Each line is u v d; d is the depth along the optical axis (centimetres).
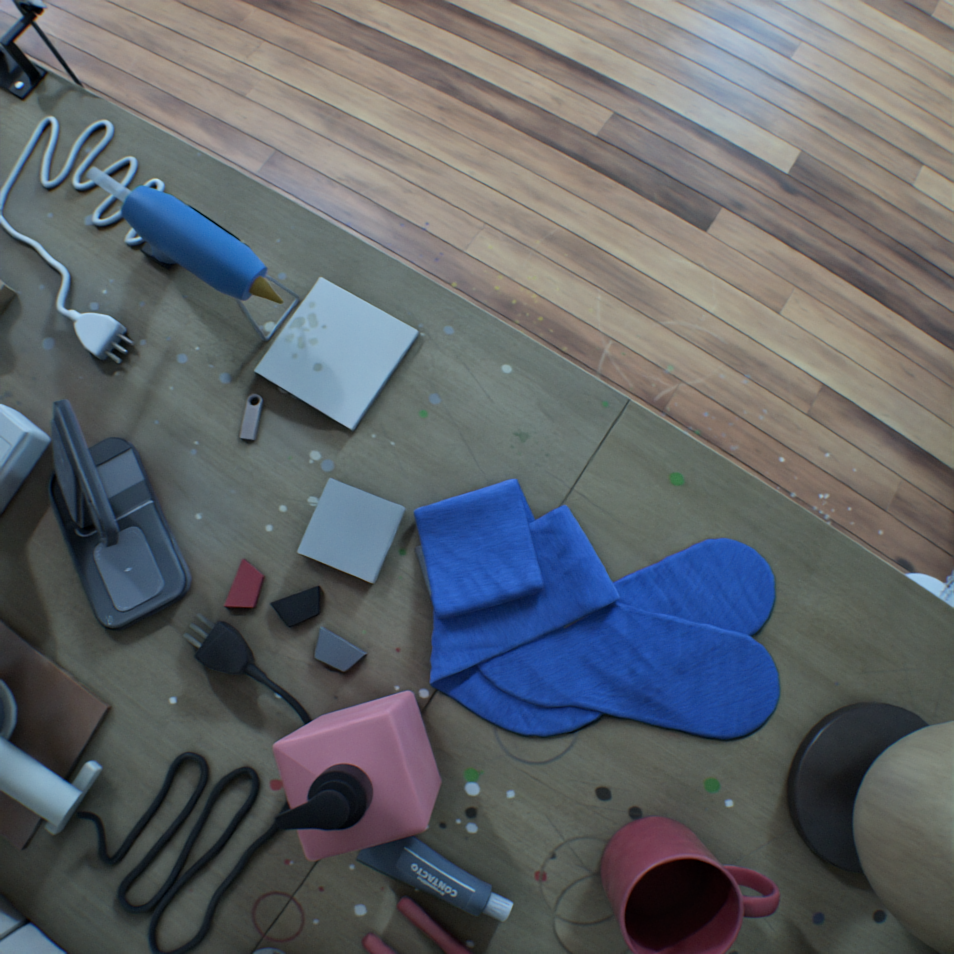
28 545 58.9
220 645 55.1
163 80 162.0
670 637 55.3
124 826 54.0
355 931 52.0
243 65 161.8
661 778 53.6
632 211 150.2
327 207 152.8
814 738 52.3
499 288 147.6
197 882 53.0
